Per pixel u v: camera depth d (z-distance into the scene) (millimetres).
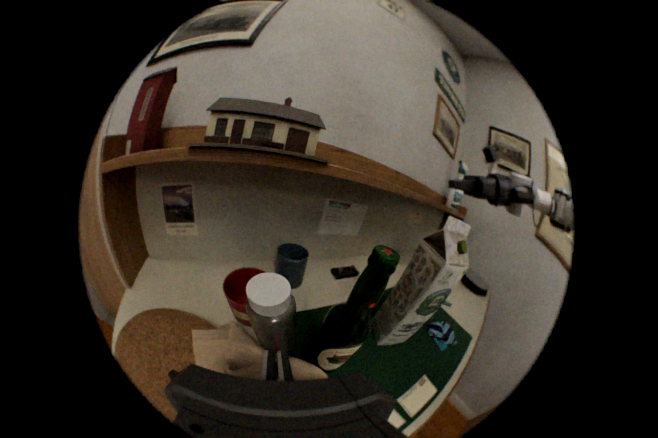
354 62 259
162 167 184
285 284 136
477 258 605
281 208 362
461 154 671
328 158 353
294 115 191
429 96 395
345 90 301
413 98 378
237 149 158
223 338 152
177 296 196
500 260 458
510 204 208
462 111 511
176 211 241
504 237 446
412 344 237
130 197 135
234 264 353
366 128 379
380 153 436
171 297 185
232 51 135
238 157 163
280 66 213
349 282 412
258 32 117
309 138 210
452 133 545
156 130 114
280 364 77
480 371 290
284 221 380
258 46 155
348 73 275
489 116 385
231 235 333
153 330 87
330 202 411
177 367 70
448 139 548
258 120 167
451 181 305
